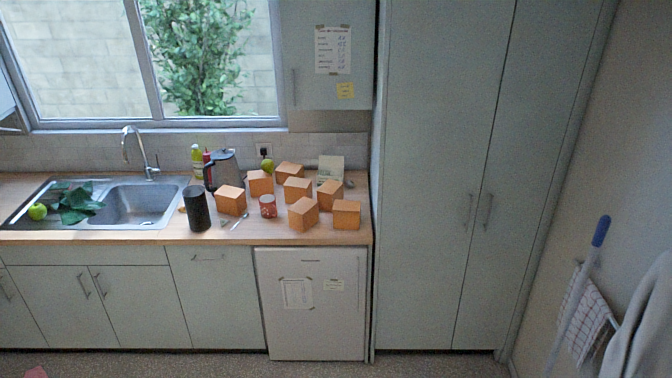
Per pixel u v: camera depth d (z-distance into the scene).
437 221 2.030
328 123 2.425
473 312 2.343
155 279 2.255
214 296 2.313
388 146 1.830
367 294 2.284
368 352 2.646
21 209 2.298
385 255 2.144
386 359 2.605
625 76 1.486
